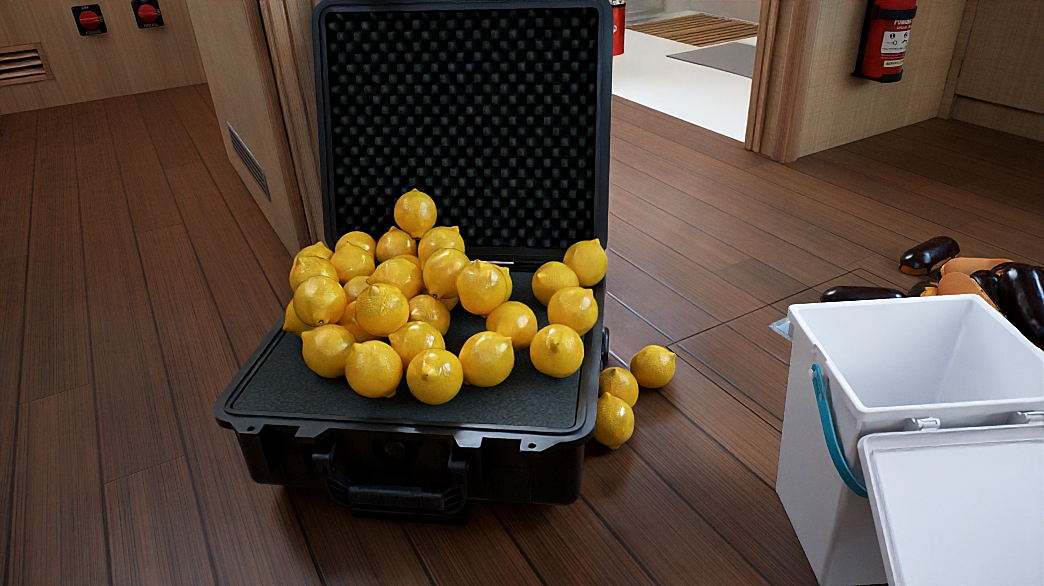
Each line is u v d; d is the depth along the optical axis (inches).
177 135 83.81
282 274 53.58
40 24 92.44
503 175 40.49
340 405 31.02
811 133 69.35
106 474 36.18
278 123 45.47
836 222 57.39
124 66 99.06
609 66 38.20
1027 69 69.49
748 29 122.04
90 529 33.13
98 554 31.88
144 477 35.89
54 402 41.39
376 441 30.48
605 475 34.76
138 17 97.28
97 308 50.37
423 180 41.82
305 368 33.44
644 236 56.61
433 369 29.29
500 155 40.72
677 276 51.00
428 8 38.81
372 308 31.23
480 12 39.03
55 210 65.88
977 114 75.65
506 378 32.18
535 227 41.39
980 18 71.86
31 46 92.82
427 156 41.33
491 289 32.47
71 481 35.85
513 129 40.49
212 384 42.27
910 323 29.54
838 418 25.70
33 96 95.34
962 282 42.48
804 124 68.27
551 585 29.59
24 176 73.96
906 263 49.71
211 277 53.62
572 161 40.43
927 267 49.31
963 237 54.34
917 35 71.06
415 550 31.38
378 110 41.29
